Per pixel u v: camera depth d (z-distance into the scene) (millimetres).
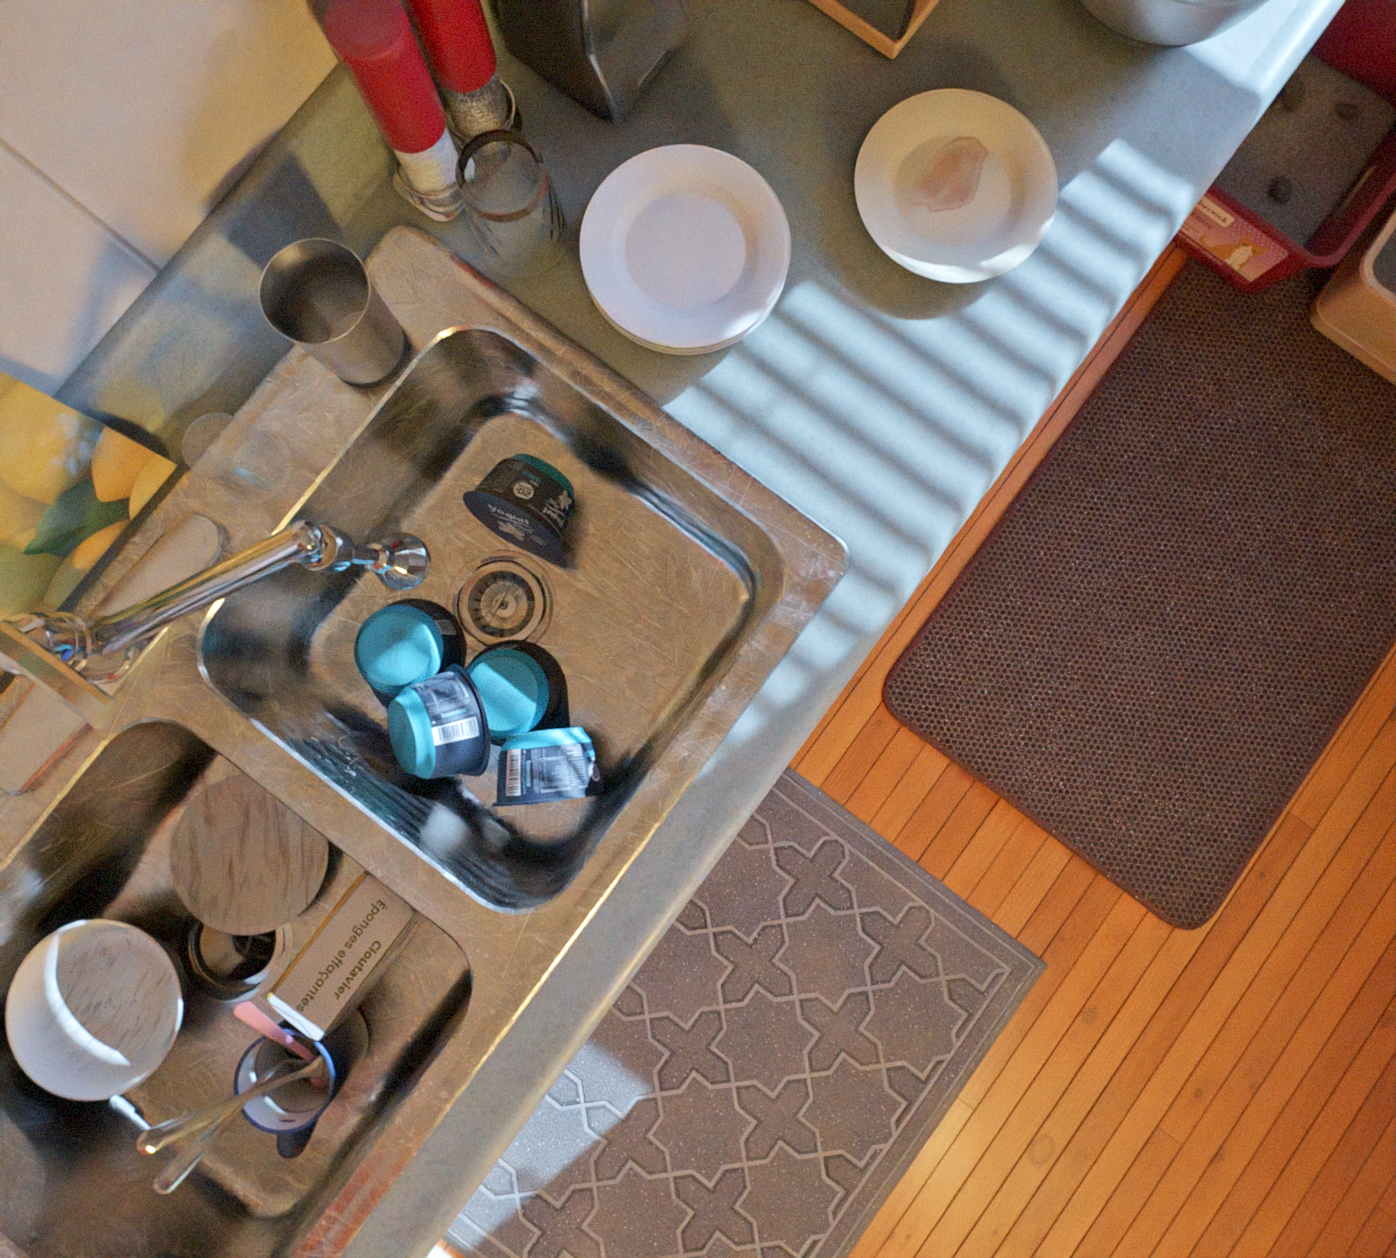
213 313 737
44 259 600
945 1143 1504
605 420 792
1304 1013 1531
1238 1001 1535
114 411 713
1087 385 1642
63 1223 732
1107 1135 1508
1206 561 1595
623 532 926
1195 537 1601
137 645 729
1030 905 1546
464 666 911
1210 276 1656
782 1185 1490
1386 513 1613
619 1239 1479
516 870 826
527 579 921
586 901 720
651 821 727
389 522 909
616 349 772
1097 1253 1489
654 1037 1512
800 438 765
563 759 797
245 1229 832
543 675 862
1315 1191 1502
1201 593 1591
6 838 723
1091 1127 1509
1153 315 1648
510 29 758
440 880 722
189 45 590
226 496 753
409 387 784
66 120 553
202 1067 869
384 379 754
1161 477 1616
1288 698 1577
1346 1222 1497
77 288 636
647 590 921
